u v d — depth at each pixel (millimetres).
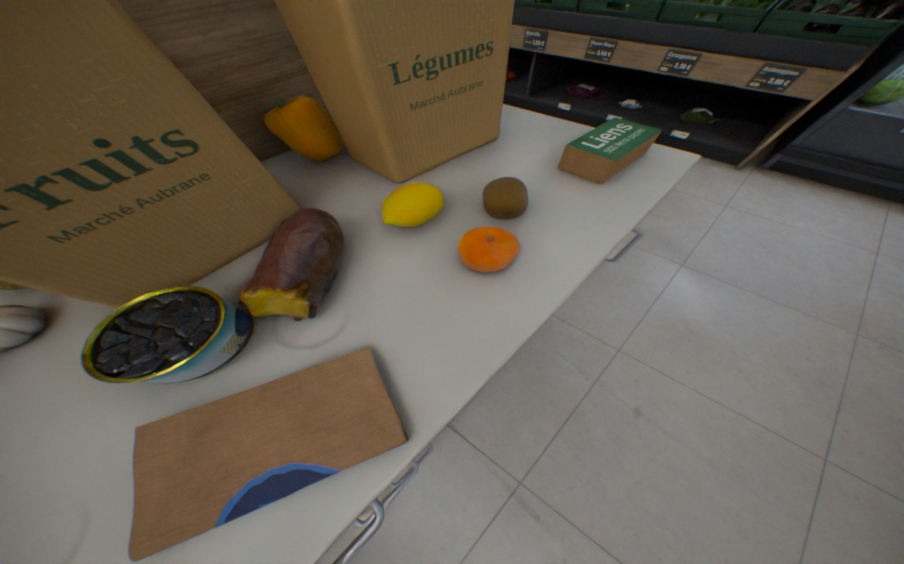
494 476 804
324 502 188
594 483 788
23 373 247
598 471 804
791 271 1200
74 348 260
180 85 202
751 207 1445
